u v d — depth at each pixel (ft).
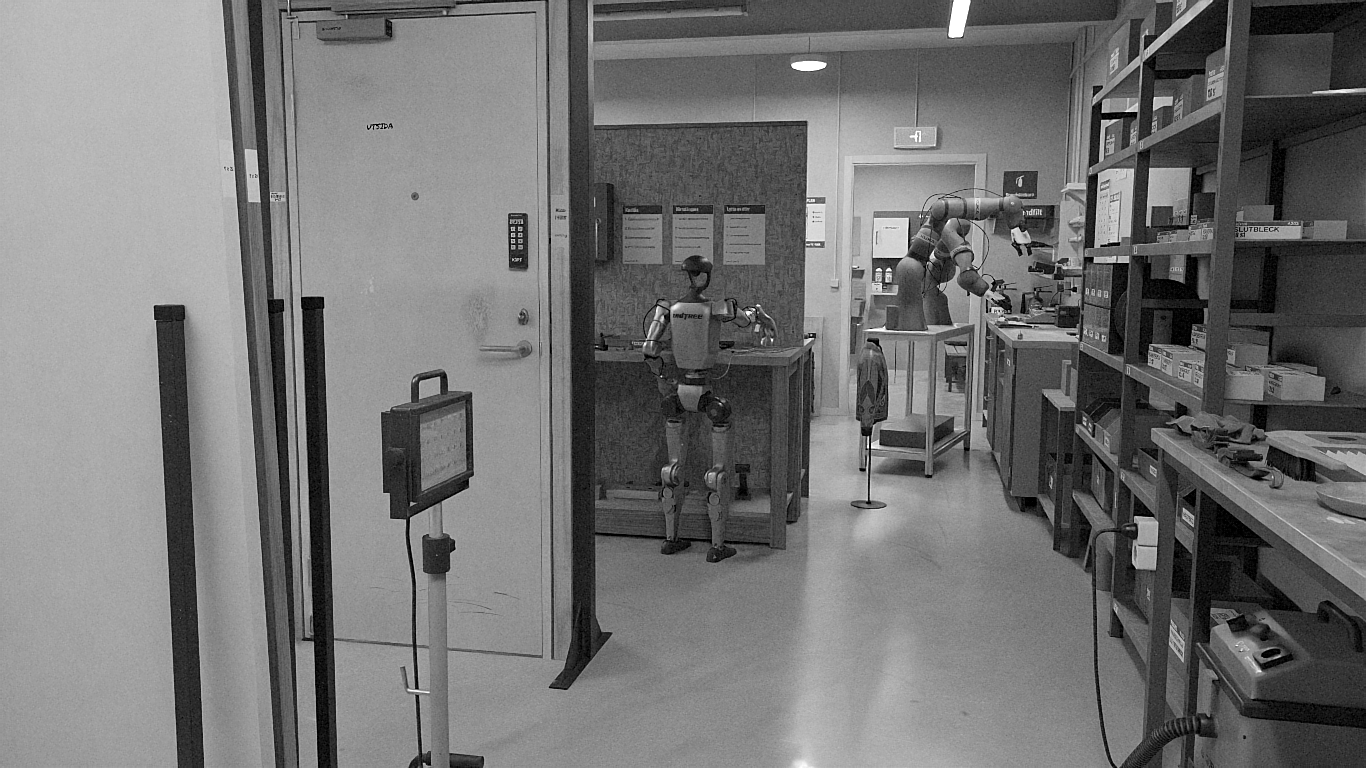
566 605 11.314
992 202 20.839
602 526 16.454
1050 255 27.955
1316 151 10.472
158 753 6.206
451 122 10.991
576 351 11.027
